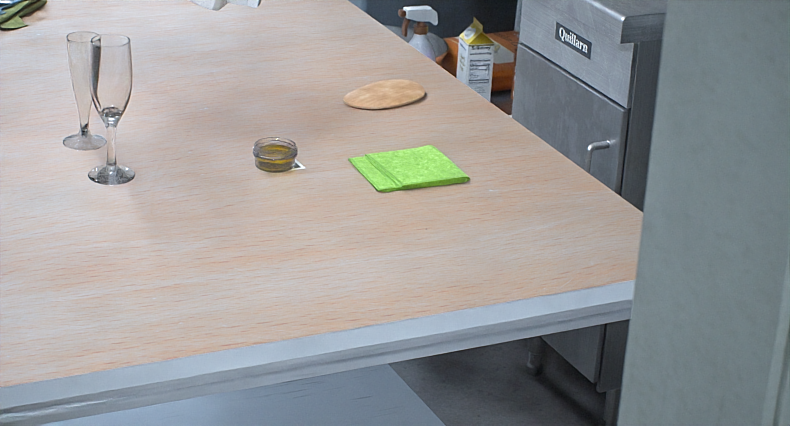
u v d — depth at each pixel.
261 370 2.217
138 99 2.912
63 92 2.925
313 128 2.834
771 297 1.109
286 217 2.520
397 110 2.926
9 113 2.828
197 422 3.161
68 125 2.794
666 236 1.208
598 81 3.317
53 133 2.761
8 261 2.346
